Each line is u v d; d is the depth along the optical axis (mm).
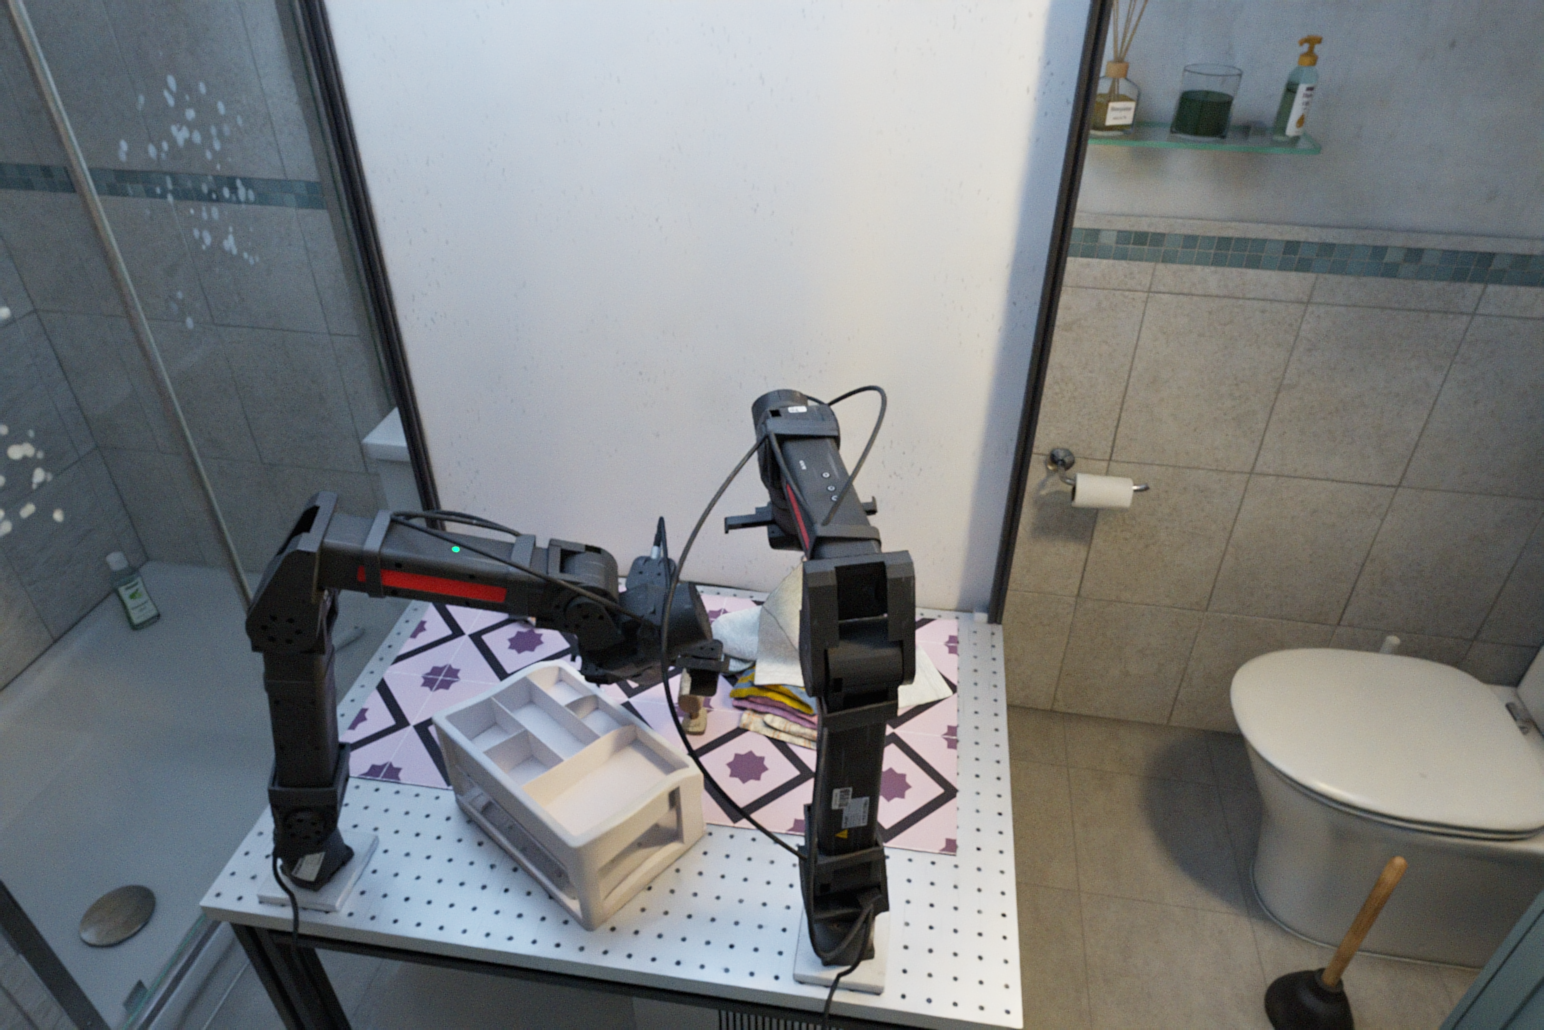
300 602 823
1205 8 1424
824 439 916
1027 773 2091
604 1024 1415
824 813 882
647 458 1371
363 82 1132
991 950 1005
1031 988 1706
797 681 1231
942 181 1098
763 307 1213
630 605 926
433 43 1096
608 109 1107
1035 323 1175
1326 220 1559
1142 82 1492
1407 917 1677
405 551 839
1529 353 1616
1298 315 1643
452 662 1339
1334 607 1955
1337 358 1673
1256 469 1814
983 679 1322
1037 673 2180
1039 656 2151
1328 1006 1596
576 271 1224
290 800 966
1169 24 1443
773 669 1247
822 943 971
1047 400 1805
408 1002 1440
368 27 1097
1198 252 1612
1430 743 1559
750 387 1280
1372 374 1678
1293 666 1703
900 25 1016
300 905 1036
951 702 1284
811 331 1219
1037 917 1816
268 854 1093
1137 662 2116
